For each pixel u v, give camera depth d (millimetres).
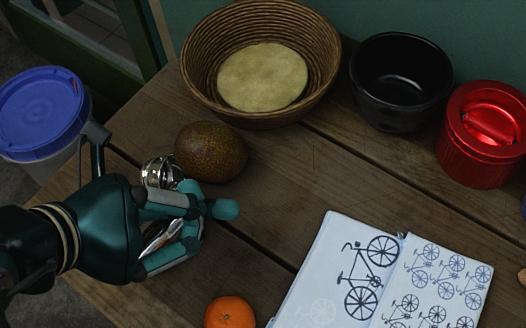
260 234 596
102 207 417
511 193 595
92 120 470
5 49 1933
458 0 590
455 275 533
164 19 1090
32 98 1461
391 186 615
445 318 511
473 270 533
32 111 1433
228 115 619
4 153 1362
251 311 524
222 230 603
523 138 545
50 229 378
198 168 575
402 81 676
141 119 699
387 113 588
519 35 569
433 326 509
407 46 645
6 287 341
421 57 643
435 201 599
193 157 570
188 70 668
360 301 540
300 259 576
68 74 1469
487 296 534
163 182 642
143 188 435
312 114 680
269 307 550
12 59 1898
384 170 639
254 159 651
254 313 548
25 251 355
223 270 577
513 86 629
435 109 592
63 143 1363
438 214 590
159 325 549
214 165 574
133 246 415
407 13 657
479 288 524
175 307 558
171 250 460
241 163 607
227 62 725
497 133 575
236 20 732
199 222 476
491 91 588
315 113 681
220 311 516
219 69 729
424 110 578
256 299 556
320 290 544
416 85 668
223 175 589
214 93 706
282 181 631
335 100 689
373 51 647
